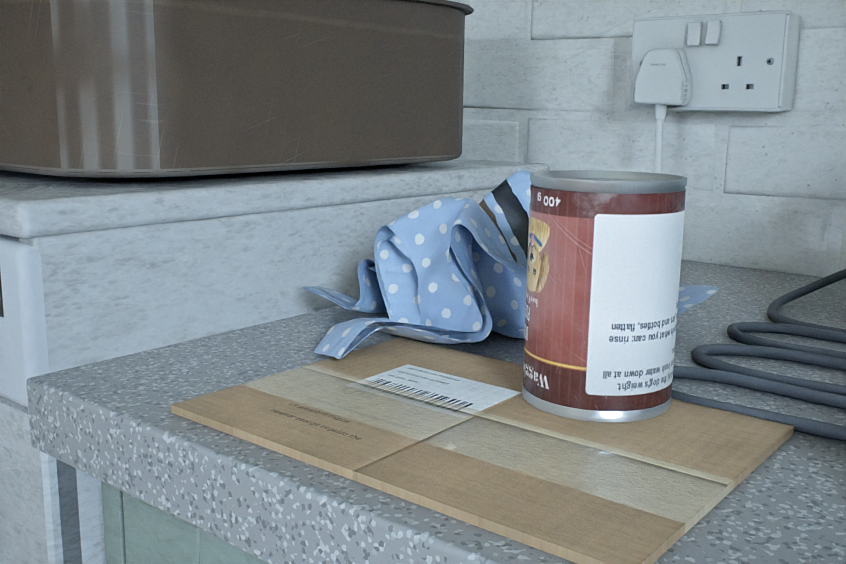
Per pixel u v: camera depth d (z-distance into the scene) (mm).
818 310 655
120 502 500
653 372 400
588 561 279
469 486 329
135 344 551
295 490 337
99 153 568
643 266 386
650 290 390
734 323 581
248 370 483
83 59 556
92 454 431
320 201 662
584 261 388
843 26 760
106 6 551
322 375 463
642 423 399
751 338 548
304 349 527
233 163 624
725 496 333
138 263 545
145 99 569
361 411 409
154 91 570
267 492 348
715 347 526
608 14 891
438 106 798
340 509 323
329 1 676
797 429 401
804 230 804
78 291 515
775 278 781
